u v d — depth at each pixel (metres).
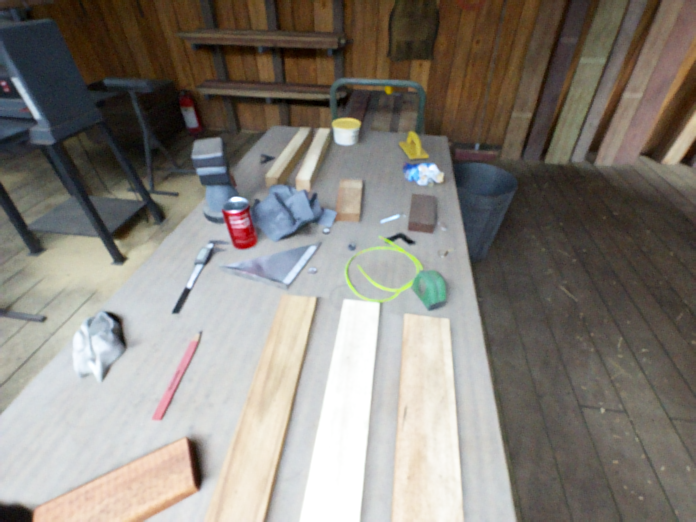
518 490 1.175
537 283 1.960
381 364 0.607
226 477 0.453
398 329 0.667
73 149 3.334
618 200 2.685
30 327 1.685
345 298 0.729
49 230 2.003
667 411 1.392
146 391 0.564
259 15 3.060
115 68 3.560
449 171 1.197
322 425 0.506
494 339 1.657
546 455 1.261
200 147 0.840
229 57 3.329
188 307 0.705
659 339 1.666
